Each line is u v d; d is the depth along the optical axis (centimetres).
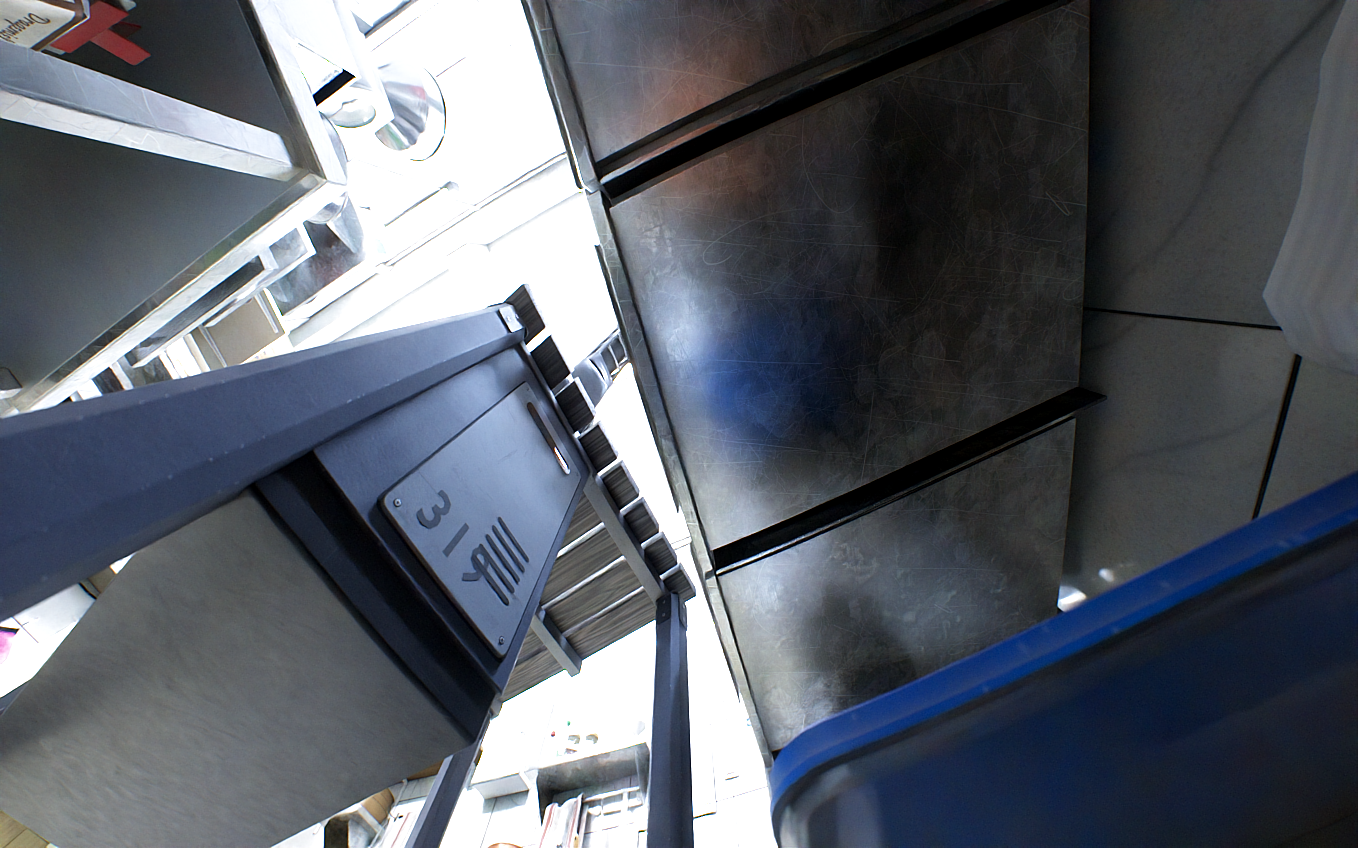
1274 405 32.0
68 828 23.8
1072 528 59.7
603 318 298.3
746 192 36.8
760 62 33.4
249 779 21.3
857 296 39.8
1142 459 45.8
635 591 62.8
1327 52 13.5
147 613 17.1
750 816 135.3
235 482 13.7
